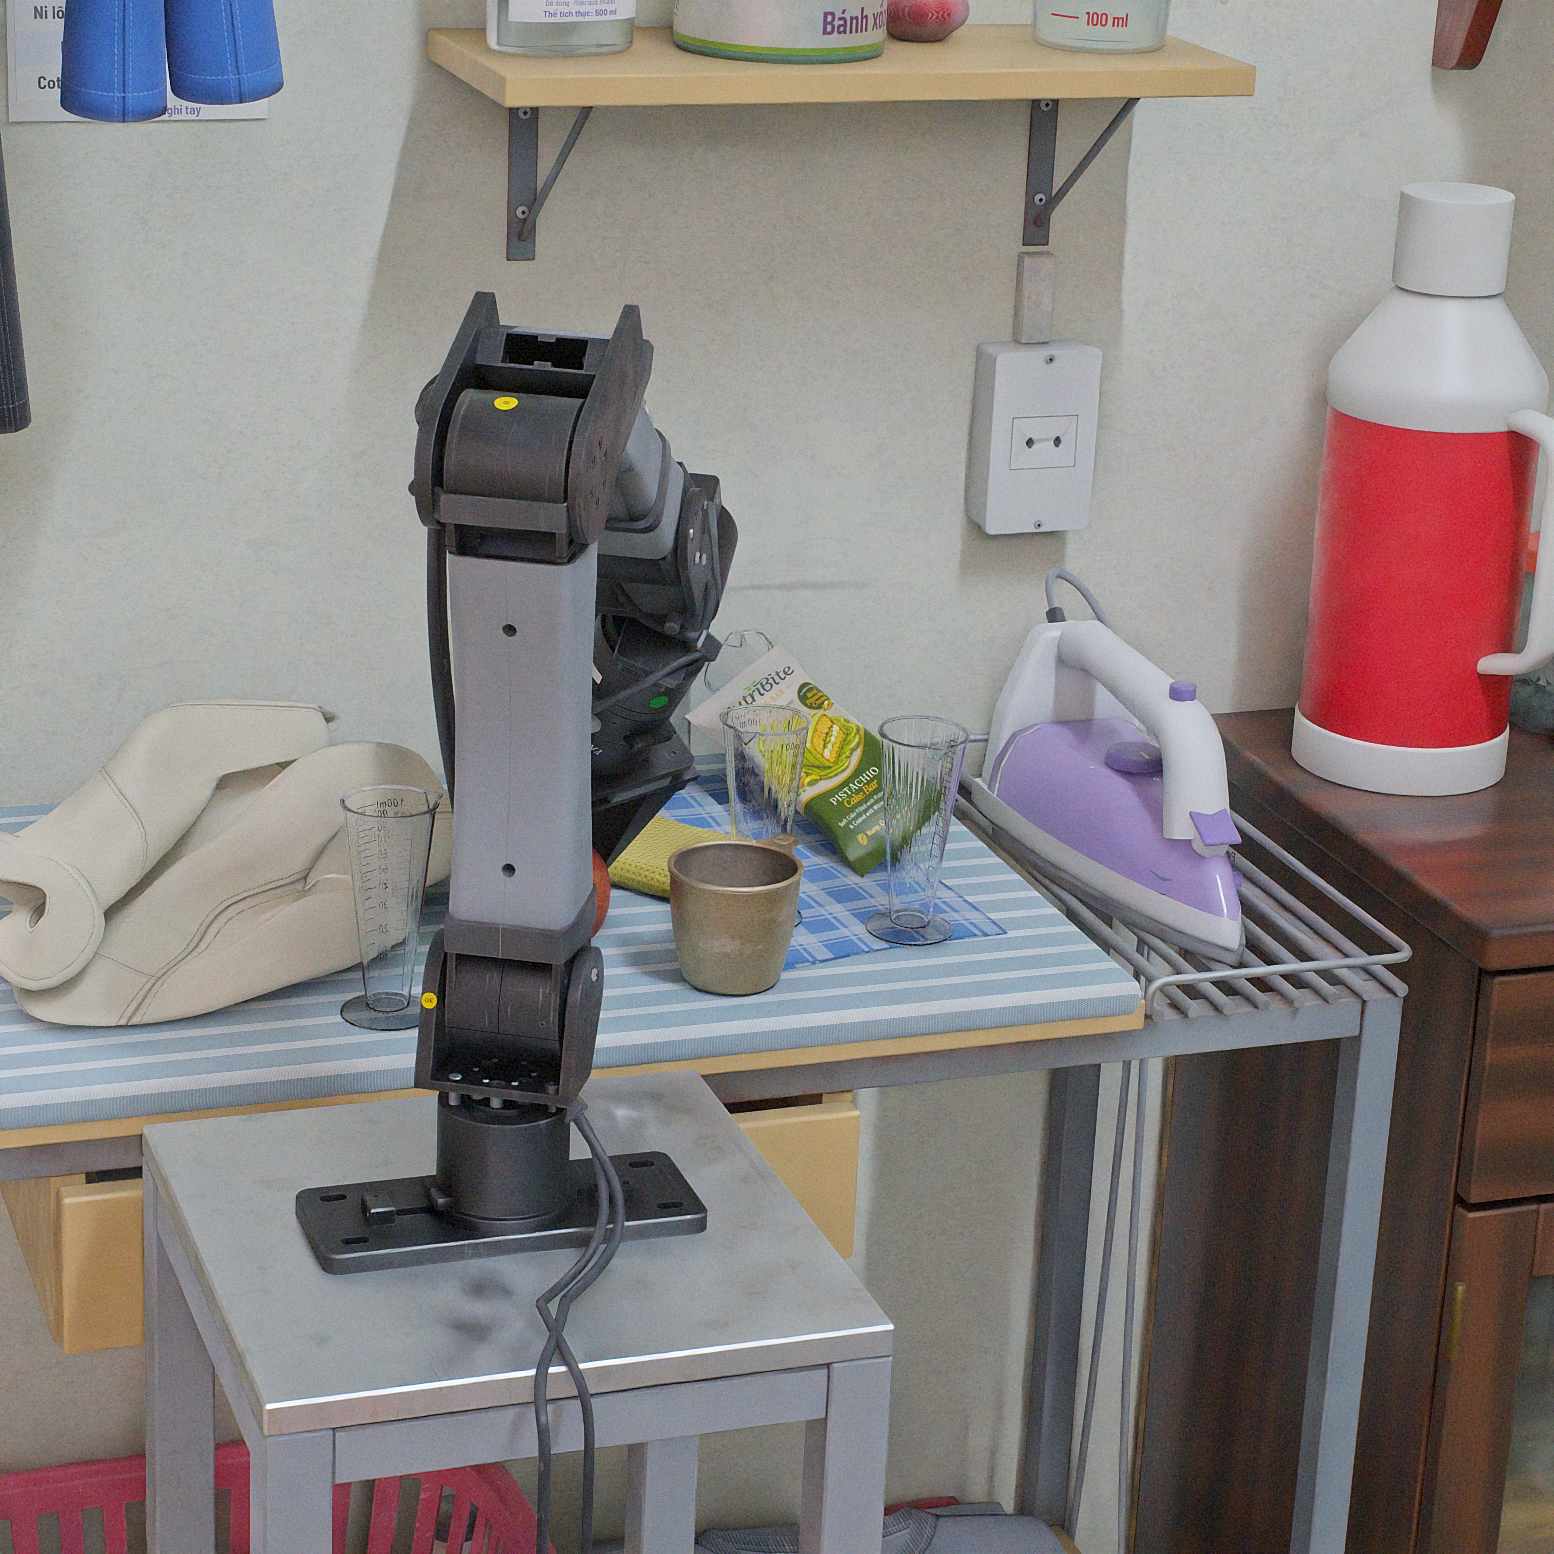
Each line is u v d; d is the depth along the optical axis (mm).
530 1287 1755
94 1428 2505
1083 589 2477
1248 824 2387
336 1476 1665
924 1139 2650
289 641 2368
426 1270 1766
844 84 2183
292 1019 2027
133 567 2318
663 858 2234
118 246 2249
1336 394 2410
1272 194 2496
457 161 2302
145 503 2307
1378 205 2526
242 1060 1973
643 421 1801
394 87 2273
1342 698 2449
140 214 2247
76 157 2223
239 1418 1707
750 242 2383
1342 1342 2279
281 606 2358
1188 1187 2669
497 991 1764
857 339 2430
